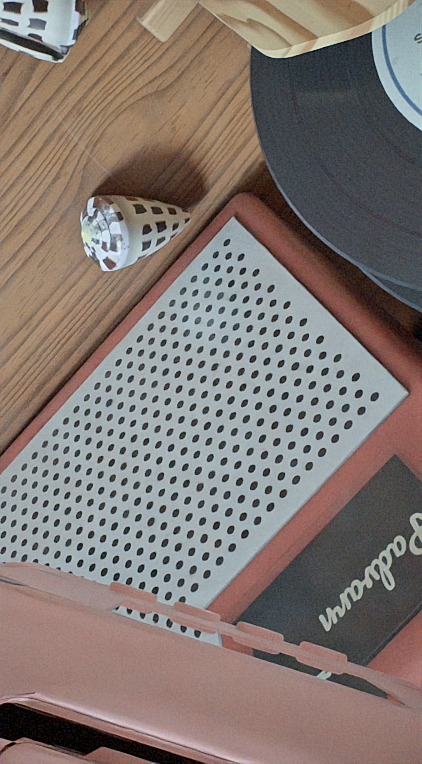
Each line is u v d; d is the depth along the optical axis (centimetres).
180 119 45.4
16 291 46.3
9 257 45.4
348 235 38.2
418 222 37.2
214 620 19.1
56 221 45.4
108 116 44.0
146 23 42.0
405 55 38.7
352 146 38.9
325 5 38.5
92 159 44.7
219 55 44.6
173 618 16.7
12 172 43.6
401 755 12.2
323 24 38.2
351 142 39.0
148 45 43.2
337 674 15.6
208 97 45.4
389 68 38.9
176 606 19.1
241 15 40.8
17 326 47.1
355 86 39.4
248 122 46.7
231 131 46.6
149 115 44.7
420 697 15.8
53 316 47.6
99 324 48.7
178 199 47.2
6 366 47.9
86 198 45.4
